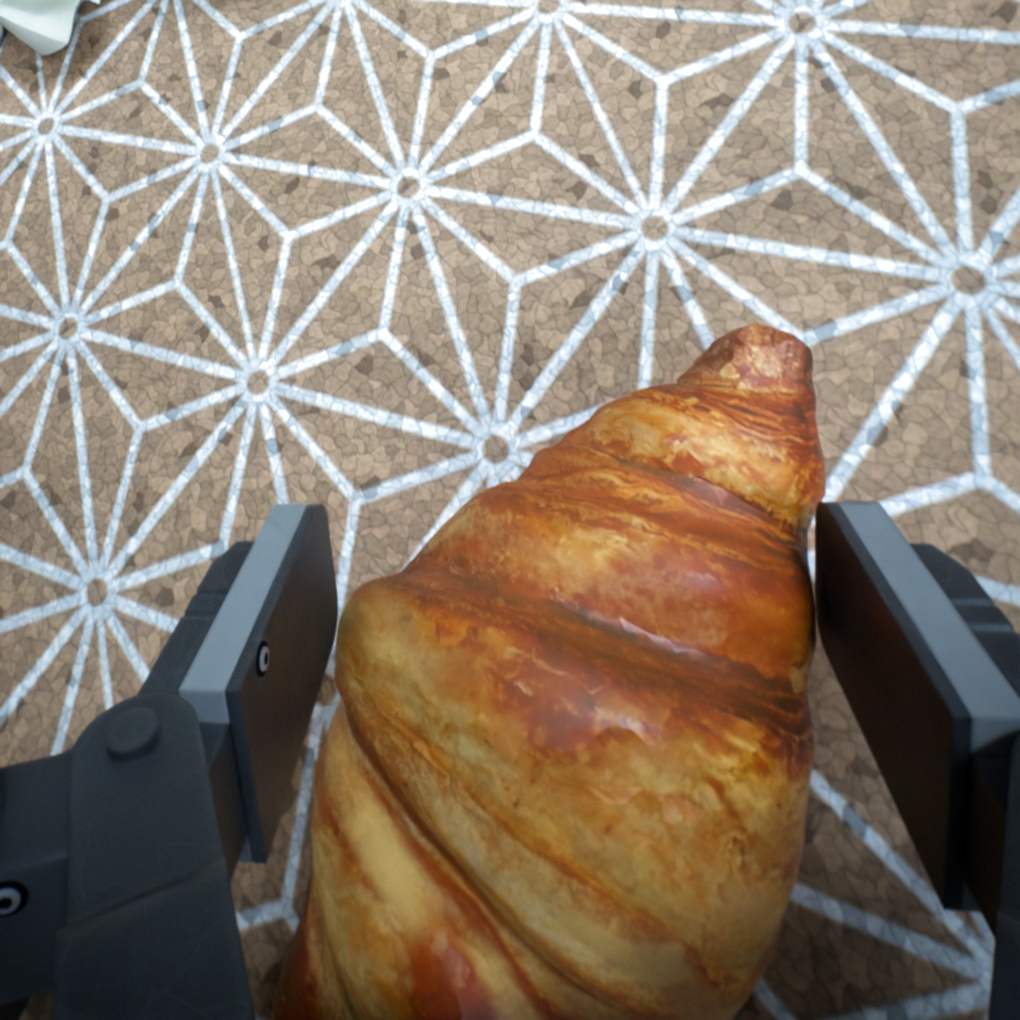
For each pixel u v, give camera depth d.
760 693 0.100
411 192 0.173
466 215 0.167
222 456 0.164
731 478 0.112
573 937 0.090
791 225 0.148
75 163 0.204
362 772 0.110
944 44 0.152
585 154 0.165
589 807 0.091
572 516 0.112
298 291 0.173
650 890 0.089
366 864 0.104
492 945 0.097
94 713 0.153
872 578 0.094
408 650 0.107
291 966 0.114
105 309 0.185
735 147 0.156
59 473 0.174
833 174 0.149
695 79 0.163
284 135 0.188
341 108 0.186
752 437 0.113
